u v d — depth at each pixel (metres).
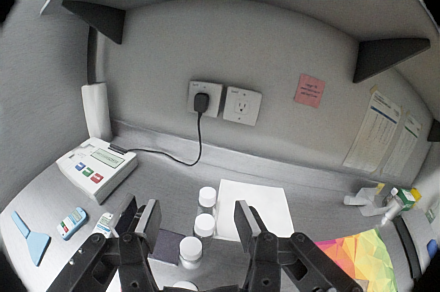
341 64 0.269
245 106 0.349
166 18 0.310
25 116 0.158
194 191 0.347
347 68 0.267
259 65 0.329
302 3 0.190
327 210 0.319
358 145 0.343
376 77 0.241
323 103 0.328
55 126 0.294
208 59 0.348
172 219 0.266
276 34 0.284
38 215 0.121
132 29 0.336
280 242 0.066
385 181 0.358
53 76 0.237
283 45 0.293
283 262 0.060
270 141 0.411
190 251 0.149
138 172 0.364
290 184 0.414
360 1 0.083
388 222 0.221
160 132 0.442
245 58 0.329
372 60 0.183
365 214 0.273
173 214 0.278
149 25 0.325
